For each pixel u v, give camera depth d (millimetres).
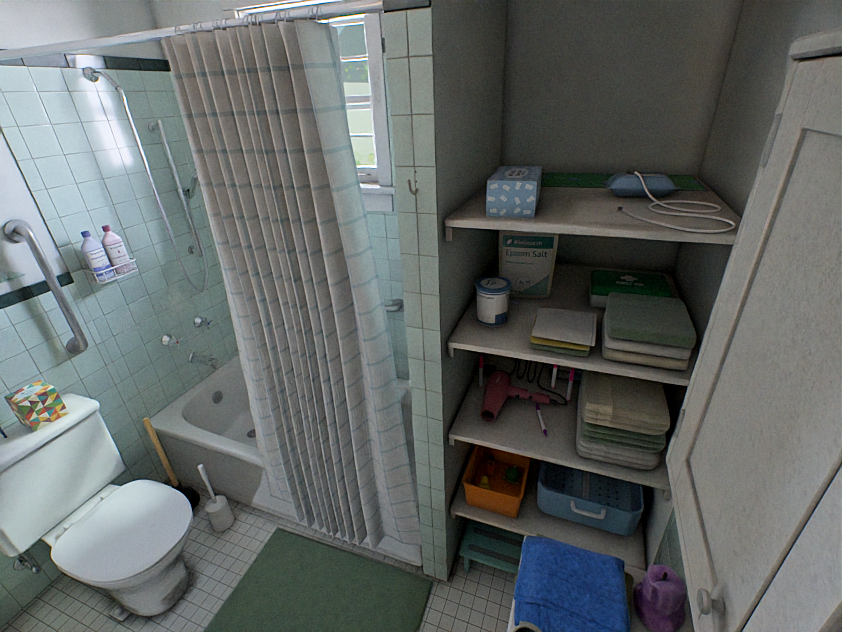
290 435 1578
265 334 1381
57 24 1563
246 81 997
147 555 1429
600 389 1225
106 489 1740
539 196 1221
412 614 1618
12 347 1560
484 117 1304
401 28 853
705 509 479
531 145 1564
